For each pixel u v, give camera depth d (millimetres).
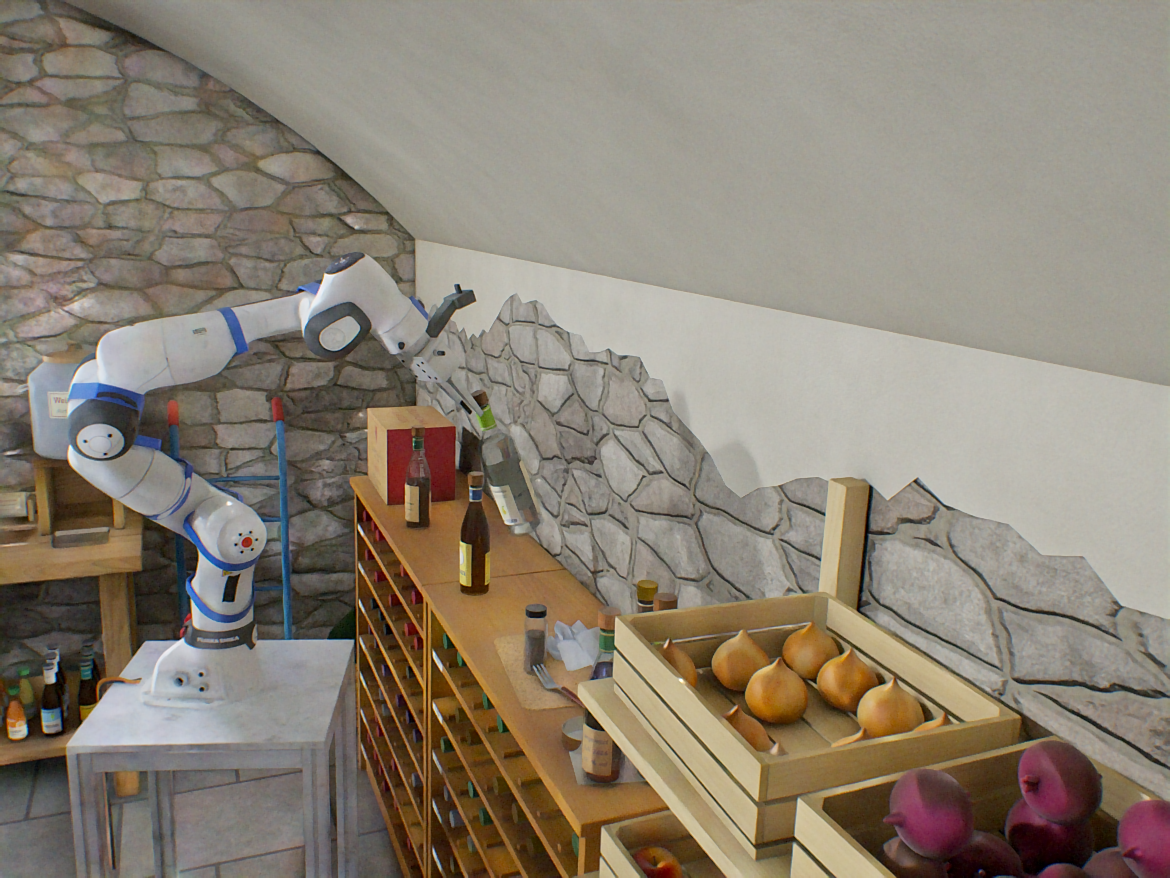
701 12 931
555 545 2452
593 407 2184
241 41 2396
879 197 1019
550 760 1554
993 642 1140
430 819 2344
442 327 1768
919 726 1053
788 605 1289
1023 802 901
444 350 1734
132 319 3332
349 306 1637
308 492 3685
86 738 1747
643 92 1187
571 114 1424
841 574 1331
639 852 1255
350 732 2179
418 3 1392
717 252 1494
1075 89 695
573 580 2299
